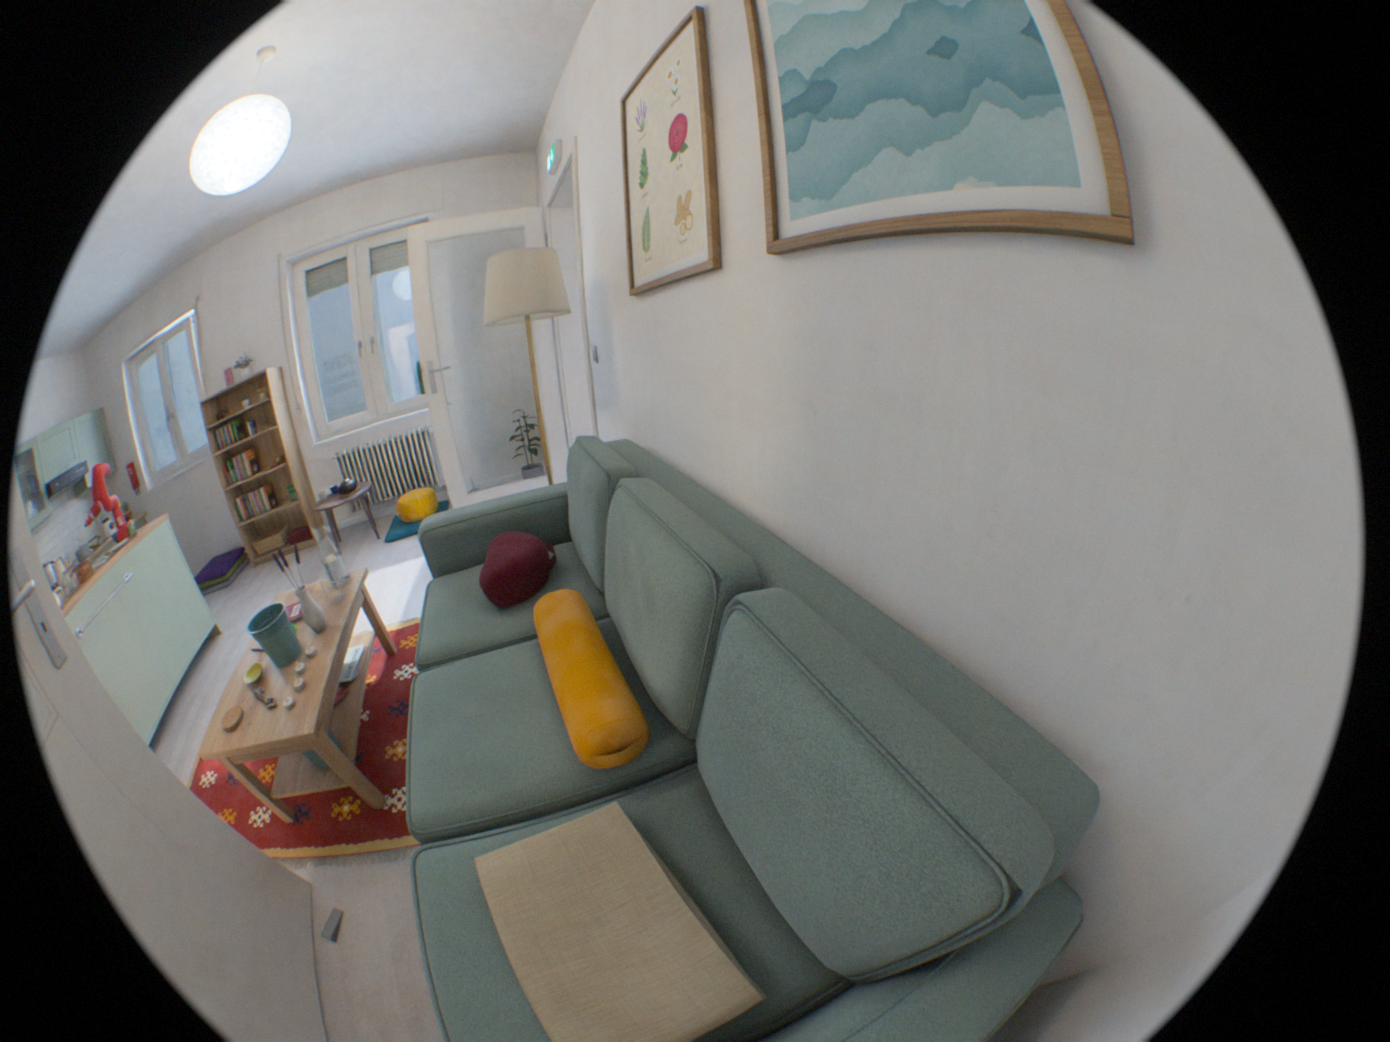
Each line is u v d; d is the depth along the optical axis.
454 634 1.004
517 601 1.120
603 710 0.641
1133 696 0.228
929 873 0.217
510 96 1.319
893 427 0.482
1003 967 0.182
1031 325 0.269
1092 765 0.267
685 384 0.999
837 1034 0.187
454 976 0.300
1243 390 0.086
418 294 1.972
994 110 0.162
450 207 2.158
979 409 0.360
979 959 0.205
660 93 0.614
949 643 0.471
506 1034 0.233
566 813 0.603
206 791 0.635
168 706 0.878
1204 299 0.092
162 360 1.216
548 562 1.174
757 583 0.588
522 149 2.092
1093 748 0.269
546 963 0.308
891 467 0.505
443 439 2.482
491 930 0.383
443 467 2.562
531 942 0.331
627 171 0.906
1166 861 0.130
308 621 0.950
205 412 1.605
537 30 0.763
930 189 0.286
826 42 0.247
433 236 1.827
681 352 0.971
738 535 0.739
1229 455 0.116
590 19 0.725
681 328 0.934
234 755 0.540
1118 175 0.099
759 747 0.440
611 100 0.856
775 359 0.660
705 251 0.720
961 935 0.189
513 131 1.773
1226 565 0.131
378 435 2.726
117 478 1.164
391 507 3.008
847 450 0.573
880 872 0.254
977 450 0.378
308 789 0.740
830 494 0.634
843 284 0.471
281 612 0.880
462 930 0.371
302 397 2.245
